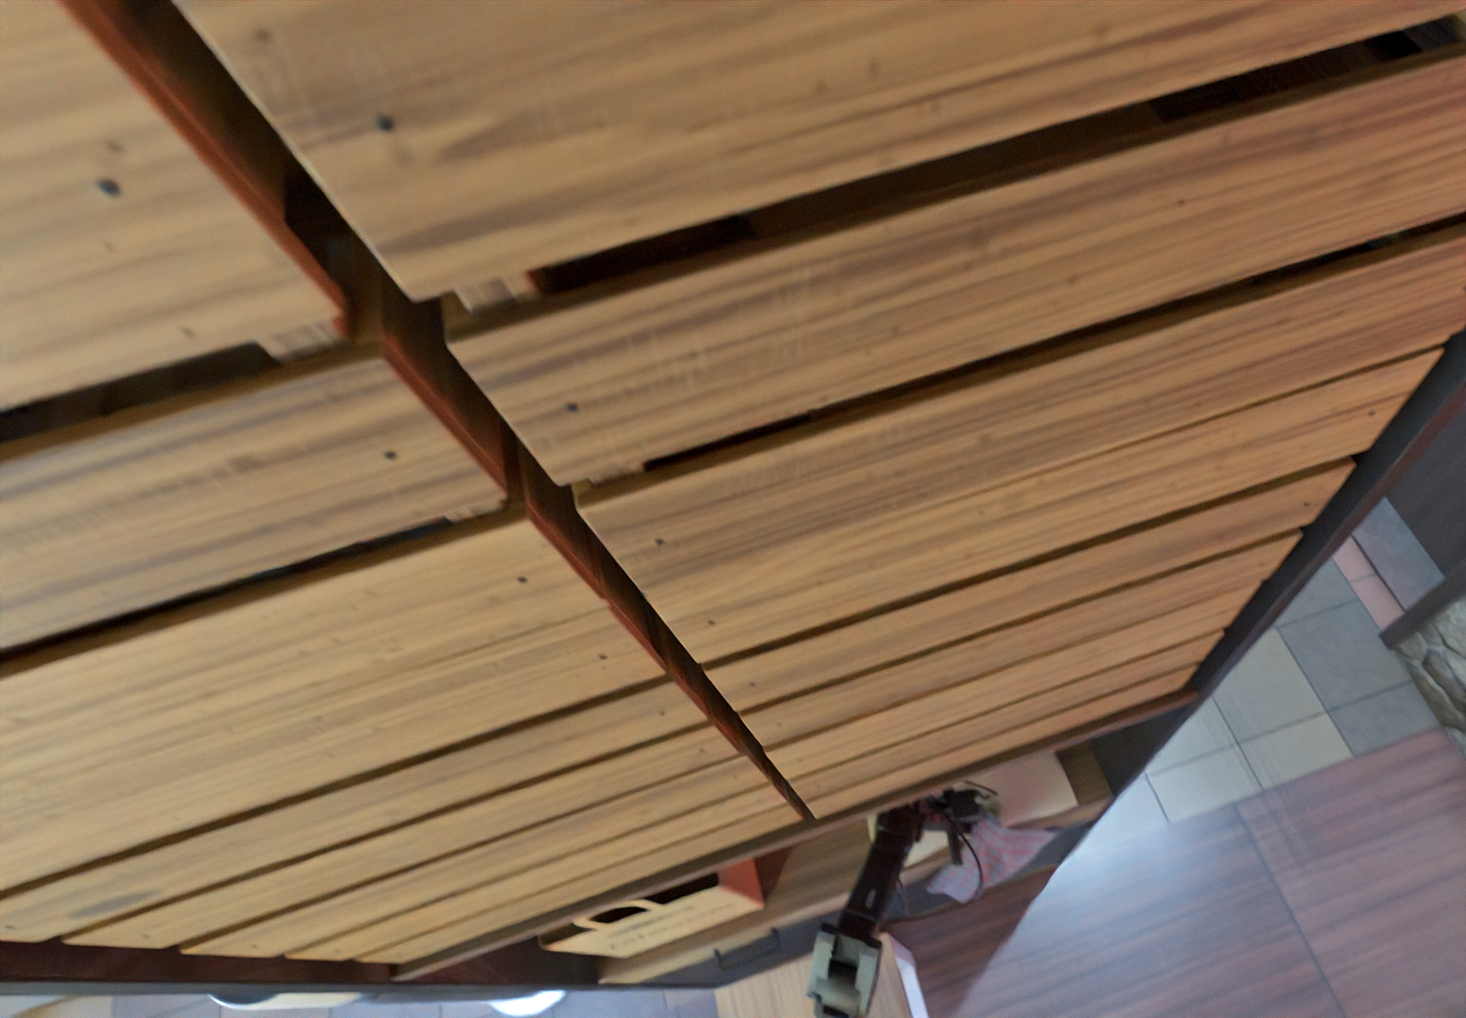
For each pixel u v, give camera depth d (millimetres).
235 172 189
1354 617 2533
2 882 433
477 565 327
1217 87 528
